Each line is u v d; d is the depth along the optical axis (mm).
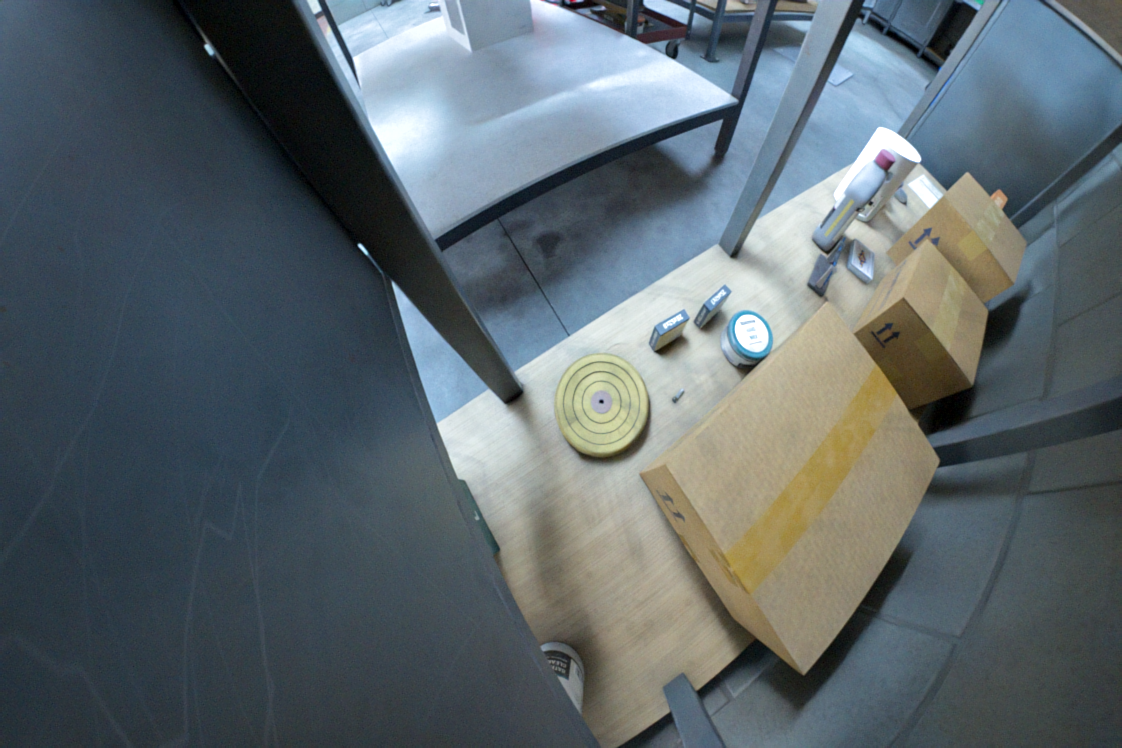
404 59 1102
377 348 132
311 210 112
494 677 79
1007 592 148
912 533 327
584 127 766
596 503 443
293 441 58
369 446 90
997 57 445
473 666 74
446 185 699
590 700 338
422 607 71
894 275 501
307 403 69
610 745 311
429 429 151
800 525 259
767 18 605
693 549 373
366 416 97
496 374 403
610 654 363
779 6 1363
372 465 87
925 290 392
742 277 579
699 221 930
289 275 81
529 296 842
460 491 147
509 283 860
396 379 138
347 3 2447
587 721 326
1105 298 184
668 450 414
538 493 450
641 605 387
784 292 565
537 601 393
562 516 437
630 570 406
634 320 549
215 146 55
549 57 970
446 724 51
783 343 416
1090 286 223
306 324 82
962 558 224
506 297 844
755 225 630
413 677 53
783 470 280
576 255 888
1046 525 148
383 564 67
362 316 129
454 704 57
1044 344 286
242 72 68
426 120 837
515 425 488
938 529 288
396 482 95
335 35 1084
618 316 553
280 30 67
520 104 831
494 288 856
